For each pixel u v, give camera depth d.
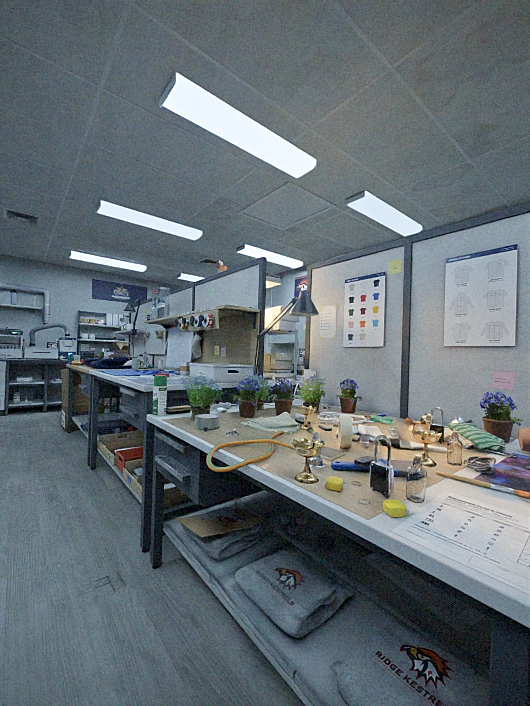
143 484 1.668
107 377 2.247
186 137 2.325
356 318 1.922
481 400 1.298
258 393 1.773
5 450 3.261
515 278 1.314
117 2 1.440
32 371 5.655
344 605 1.097
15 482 2.488
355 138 2.283
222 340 2.445
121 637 1.165
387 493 0.699
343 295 2.018
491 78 1.769
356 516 0.618
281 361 2.438
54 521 1.939
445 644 0.935
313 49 1.633
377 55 1.652
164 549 1.695
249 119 2.113
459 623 1.035
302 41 1.593
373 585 1.198
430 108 1.991
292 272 5.747
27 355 5.176
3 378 4.899
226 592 1.114
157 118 2.143
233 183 2.929
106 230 4.154
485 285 1.398
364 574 1.258
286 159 2.445
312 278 2.234
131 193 3.170
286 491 0.762
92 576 1.476
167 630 1.200
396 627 0.928
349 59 1.681
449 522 0.605
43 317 5.666
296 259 5.154
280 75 1.789
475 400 1.426
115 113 2.112
